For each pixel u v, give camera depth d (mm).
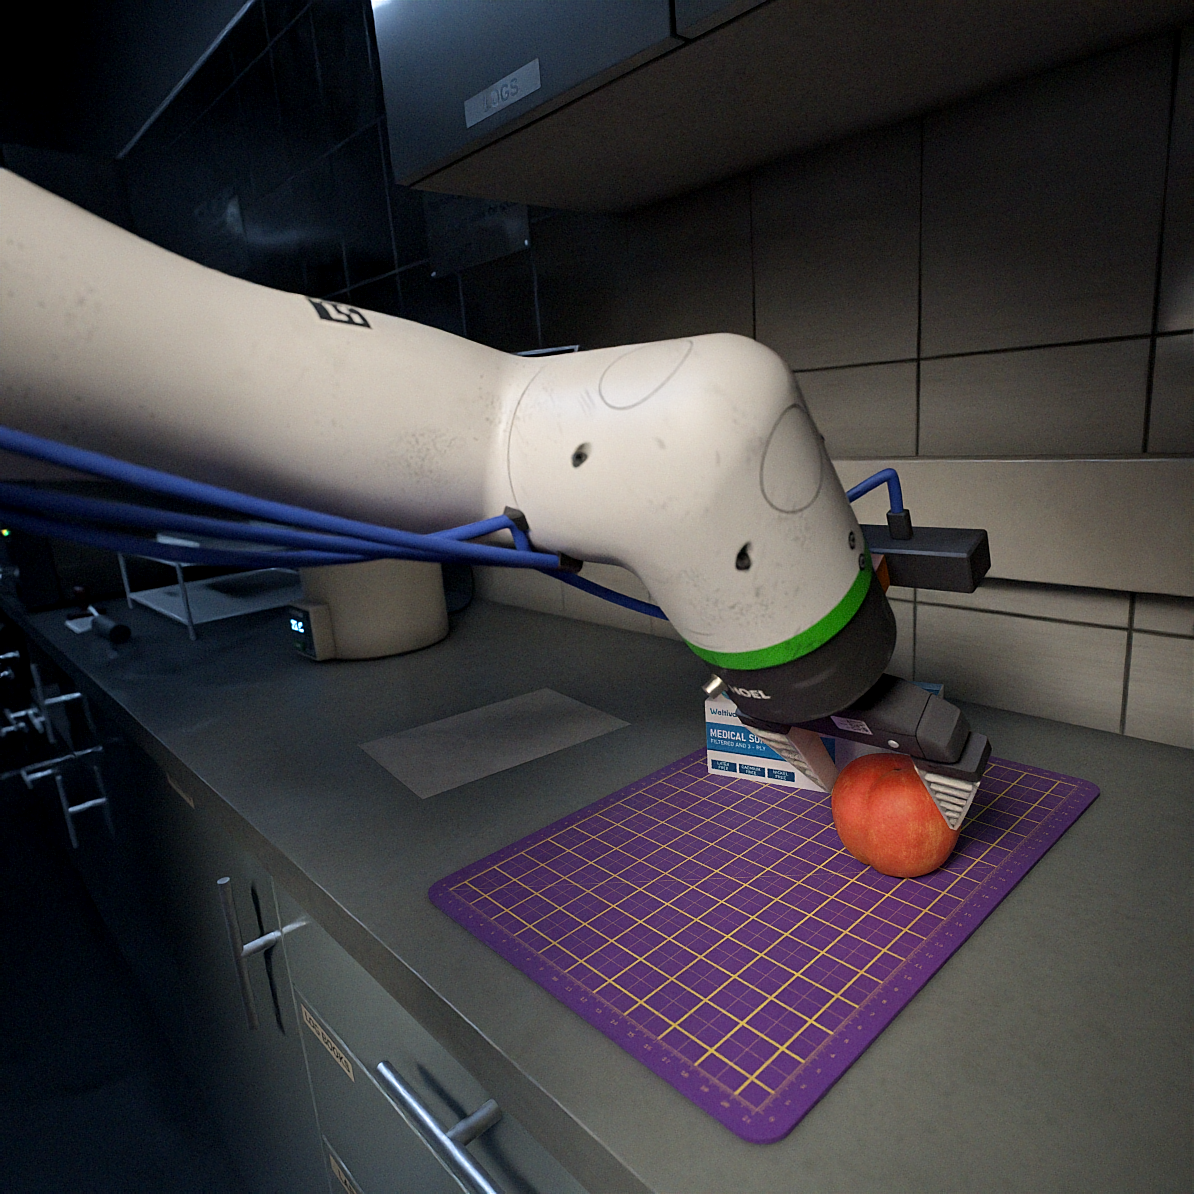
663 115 701
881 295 816
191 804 956
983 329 752
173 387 287
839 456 888
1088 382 698
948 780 462
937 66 640
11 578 1794
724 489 310
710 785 693
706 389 302
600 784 719
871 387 845
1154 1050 394
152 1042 1698
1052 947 470
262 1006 907
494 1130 506
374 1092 671
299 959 754
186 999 1290
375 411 337
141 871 1355
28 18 2804
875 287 819
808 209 855
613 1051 419
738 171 892
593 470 334
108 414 276
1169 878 525
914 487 786
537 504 369
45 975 1942
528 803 694
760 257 910
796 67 620
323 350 325
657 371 319
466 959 500
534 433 360
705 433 301
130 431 285
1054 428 725
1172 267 638
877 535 486
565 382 357
